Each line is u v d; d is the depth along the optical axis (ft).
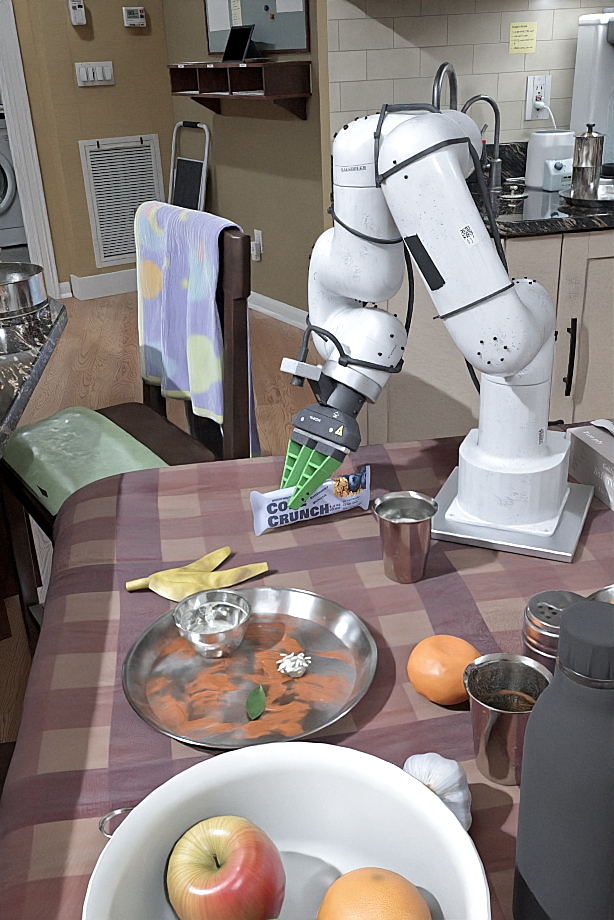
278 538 3.551
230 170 15.602
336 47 7.834
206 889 1.801
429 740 2.492
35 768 2.436
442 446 4.191
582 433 3.877
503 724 2.217
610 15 7.552
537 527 3.425
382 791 1.985
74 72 15.697
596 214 6.711
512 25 8.006
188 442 5.477
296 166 13.805
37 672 2.823
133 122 16.538
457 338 2.983
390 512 3.267
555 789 1.683
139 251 5.767
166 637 2.938
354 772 2.018
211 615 2.996
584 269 6.945
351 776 2.021
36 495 4.959
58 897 2.064
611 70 7.744
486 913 1.649
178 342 5.668
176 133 16.833
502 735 2.237
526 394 3.285
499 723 2.220
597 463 3.714
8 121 16.038
